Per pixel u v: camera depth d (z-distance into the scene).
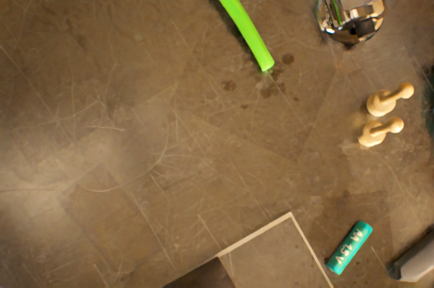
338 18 0.852
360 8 0.842
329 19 0.862
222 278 0.863
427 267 0.870
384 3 0.855
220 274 0.863
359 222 0.878
